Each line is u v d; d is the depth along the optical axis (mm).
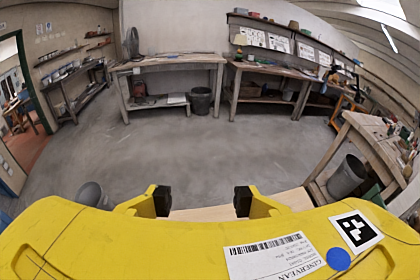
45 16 712
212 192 1265
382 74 2004
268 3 1463
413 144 570
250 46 1976
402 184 265
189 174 1397
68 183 1125
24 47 591
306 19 1602
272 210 69
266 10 1551
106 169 1346
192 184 1316
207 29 1729
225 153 1630
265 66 1788
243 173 1435
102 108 2328
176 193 1236
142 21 1467
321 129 2181
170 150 1620
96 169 1327
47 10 673
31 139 1555
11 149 1236
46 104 1463
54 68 1493
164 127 1929
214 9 1524
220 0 1430
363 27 1221
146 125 1949
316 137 1980
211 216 390
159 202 87
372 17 593
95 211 50
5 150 583
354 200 51
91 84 2704
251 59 1909
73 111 1786
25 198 770
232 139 1814
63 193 1023
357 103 1587
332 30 1675
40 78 1189
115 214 52
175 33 1699
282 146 1768
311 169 1487
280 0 1407
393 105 1855
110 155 1497
